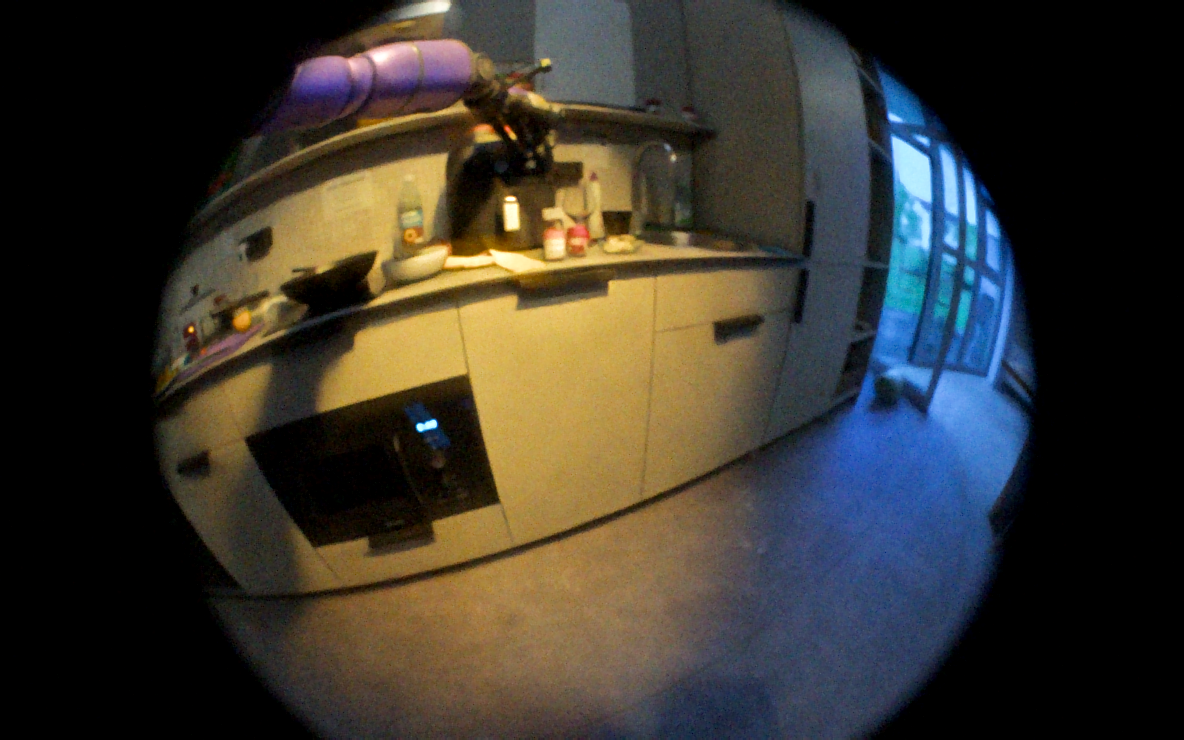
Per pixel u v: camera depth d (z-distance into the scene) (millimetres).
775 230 1050
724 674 716
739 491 1335
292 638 648
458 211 776
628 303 809
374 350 605
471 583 1011
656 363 930
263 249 733
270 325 562
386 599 908
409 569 896
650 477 1149
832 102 731
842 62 630
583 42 831
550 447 908
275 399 529
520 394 799
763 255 901
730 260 877
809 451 1505
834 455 1460
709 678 713
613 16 778
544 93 915
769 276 970
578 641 851
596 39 836
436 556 917
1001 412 1544
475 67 367
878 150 963
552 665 781
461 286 610
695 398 1064
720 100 989
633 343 868
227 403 459
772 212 1031
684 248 904
